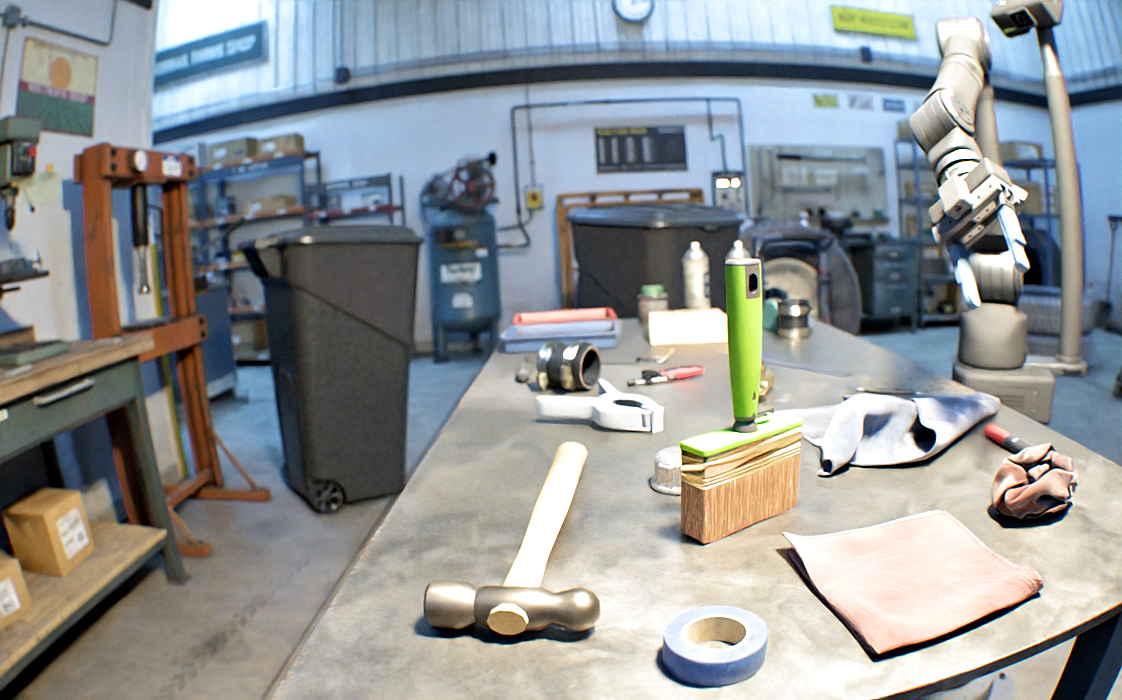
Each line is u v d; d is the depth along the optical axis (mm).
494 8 6257
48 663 1419
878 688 308
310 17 6350
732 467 532
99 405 1752
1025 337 986
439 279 5997
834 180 6315
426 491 697
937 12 5907
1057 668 1123
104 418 2602
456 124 6475
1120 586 303
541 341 1453
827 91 6190
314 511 2813
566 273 5868
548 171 6505
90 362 1667
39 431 1441
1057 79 850
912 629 340
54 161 2215
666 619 426
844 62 6120
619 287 2983
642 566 506
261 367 6479
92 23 2326
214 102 6547
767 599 433
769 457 552
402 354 2927
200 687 1490
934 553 436
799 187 6353
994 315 1005
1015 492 446
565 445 743
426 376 5577
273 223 6732
